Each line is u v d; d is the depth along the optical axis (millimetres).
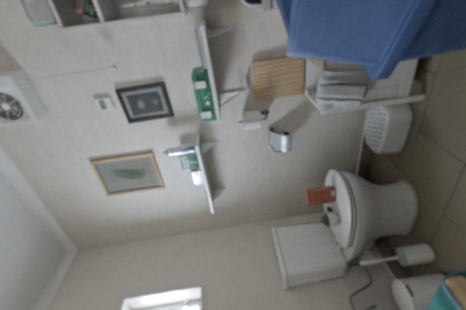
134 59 1354
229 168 1800
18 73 1285
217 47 1364
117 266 1919
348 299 1558
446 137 1188
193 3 1082
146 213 1948
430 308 239
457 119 1116
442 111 1189
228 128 1630
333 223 1446
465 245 1171
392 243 1772
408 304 1236
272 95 1510
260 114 1504
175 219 2013
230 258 1874
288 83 1475
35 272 1713
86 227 1962
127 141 1607
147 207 1917
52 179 1700
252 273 1760
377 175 1838
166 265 1882
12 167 1612
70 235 1990
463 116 1085
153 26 1280
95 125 1529
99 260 1980
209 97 1270
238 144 1702
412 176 1464
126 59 1350
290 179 1912
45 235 1842
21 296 1586
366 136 1649
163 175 1775
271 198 1997
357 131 1743
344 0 342
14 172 1629
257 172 1845
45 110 1434
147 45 1324
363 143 1791
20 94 1283
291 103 1582
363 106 1274
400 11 353
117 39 1295
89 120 1508
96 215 1908
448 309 218
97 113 1490
